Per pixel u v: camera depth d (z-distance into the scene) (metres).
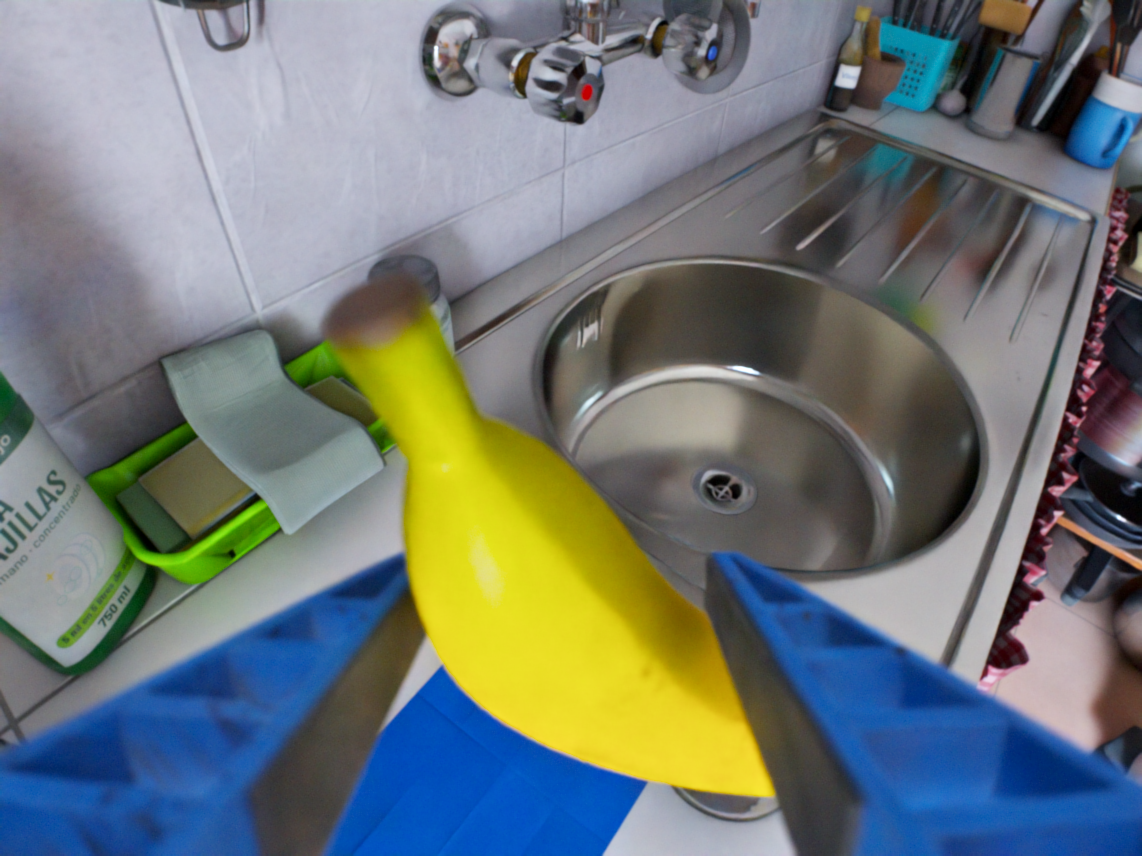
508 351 0.536
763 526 0.615
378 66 0.393
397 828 0.283
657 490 0.638
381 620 0.074
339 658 0.063
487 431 0.069
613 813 0.294
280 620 0.072
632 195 0.725
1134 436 1.006
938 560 0.413
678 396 0.735
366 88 0.395
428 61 0.412
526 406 0.491
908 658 0.064
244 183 0.364
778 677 0.062
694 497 0.635
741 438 0.696
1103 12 0.920
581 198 0.649
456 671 0.080
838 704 0.065
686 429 0.700
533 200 0.590
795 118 0.978
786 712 0.059
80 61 0.264
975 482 0.475
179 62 0.300
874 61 0.993
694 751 0.104
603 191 0.674
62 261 0.303
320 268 0.440
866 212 0.773
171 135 0.316
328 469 0.376
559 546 0.071
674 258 0.660
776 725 0.062
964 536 0.429
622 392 0.727
